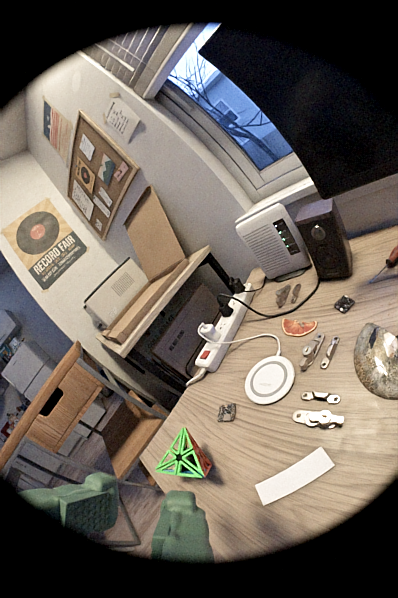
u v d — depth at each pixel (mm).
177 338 596
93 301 732
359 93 62
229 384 324
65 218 1009
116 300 806
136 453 560
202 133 441
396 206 219
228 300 888
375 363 136
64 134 517
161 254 717
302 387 216
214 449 217
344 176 155
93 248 1147
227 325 432
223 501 127
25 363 1336
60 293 951
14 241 734
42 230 883
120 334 440
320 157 157
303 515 67
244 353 366
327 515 54
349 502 52
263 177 482
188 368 599
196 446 193
